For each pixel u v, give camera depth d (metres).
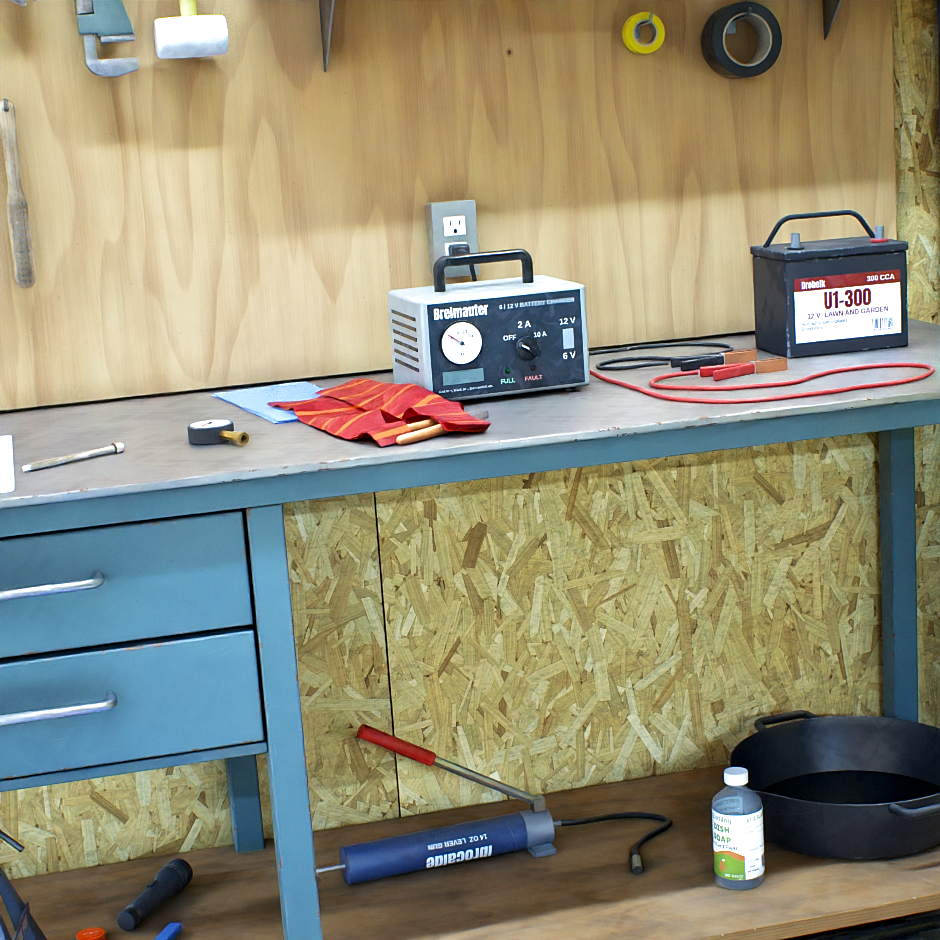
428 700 3.034
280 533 2.274
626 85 2.901
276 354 2.841
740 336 3.018
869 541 3.183
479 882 2.761
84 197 2.725
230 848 2.946
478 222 2.882
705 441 2.387
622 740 3.135
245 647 2.293
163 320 2.788
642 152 2.928
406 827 2.983
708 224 2.978
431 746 3.050
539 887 2.730
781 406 2.395
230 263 2.798
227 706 2.301
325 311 2.848
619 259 2.951
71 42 2.680
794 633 3.180
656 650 3.120
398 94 2.814
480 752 3.074
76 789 2.912
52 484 2.218
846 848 2.730
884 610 3.175
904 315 2.792
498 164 2.873
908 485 3.103
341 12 2.769
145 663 2.264
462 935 2.593
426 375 2.526
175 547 2.247
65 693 2.246
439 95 2.830
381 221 2.844
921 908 2.616
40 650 2.229
